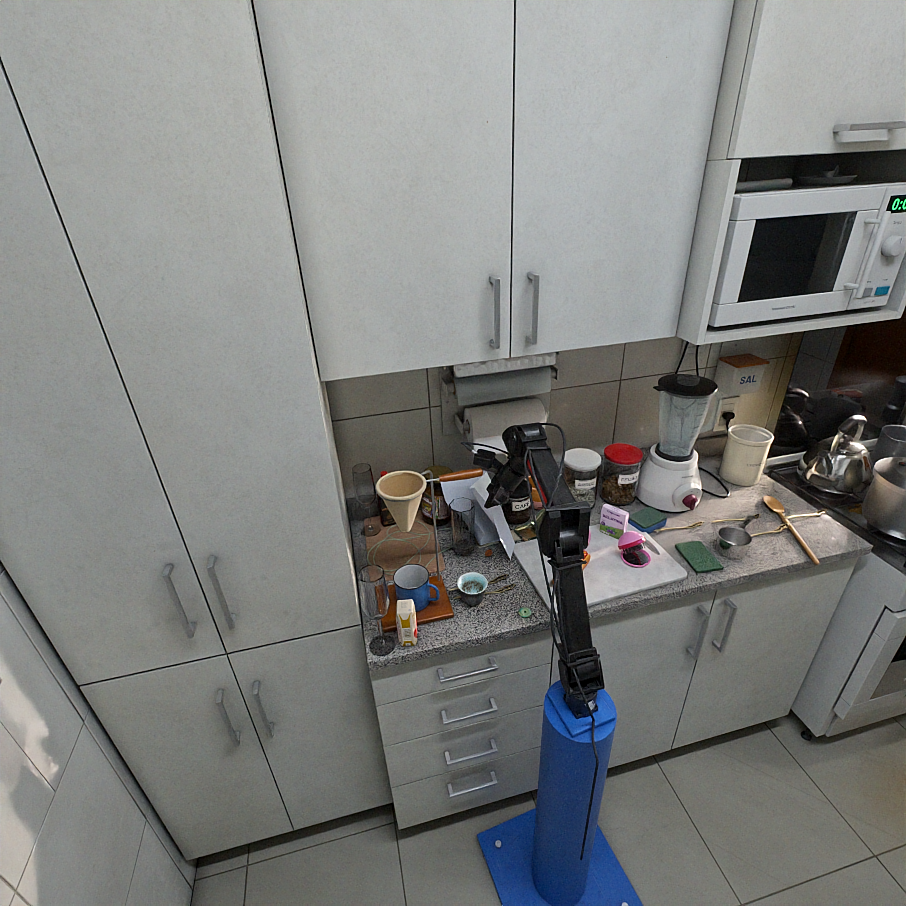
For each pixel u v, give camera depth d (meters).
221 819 1.403
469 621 1.196
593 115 0.908
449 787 1.434
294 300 0.821
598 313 1.091
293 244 0.839
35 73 0.627
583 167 0.945
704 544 1.392
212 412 0.874
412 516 1.100
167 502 0.932
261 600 1.086
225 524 0.980
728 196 0.965
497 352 1.078
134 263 0.745
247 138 0.708
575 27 0.840
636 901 1.412
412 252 0.944
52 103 0.644
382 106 0.828
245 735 1.269
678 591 1.250
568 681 1.032
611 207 0.992
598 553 1.363
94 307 0.764
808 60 0.884
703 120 0.957
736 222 1.005
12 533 0.890
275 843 1.587
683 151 0.975
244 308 0.809
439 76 0.827
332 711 1.304
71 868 0.983
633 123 0.930
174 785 1.293
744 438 1.660
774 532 1.422
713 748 1.777
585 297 1.067
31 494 0.866
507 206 0.946
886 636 1.417
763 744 1.780
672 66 0.901
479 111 0.863
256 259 0.780
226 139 0.703
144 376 0.821
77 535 0.920
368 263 0.935
